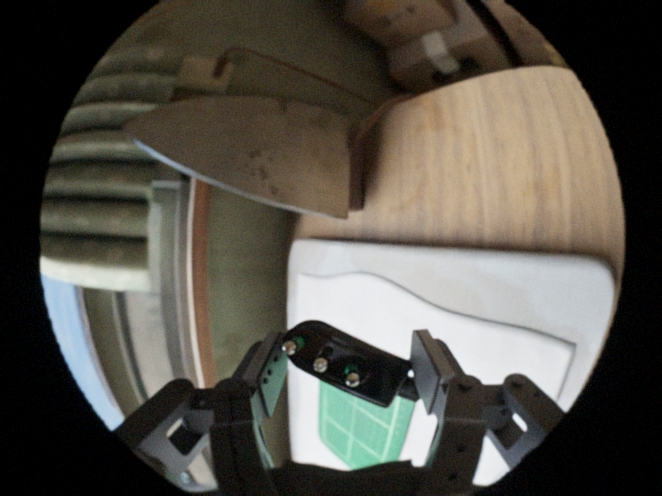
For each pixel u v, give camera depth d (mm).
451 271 145
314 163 206
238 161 166
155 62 208
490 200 151
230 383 64
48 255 124
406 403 159
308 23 426
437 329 148
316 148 206
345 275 227
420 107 198
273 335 101
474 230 161
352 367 88
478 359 121
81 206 183
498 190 145
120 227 219
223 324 359
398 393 93
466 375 64
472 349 126
